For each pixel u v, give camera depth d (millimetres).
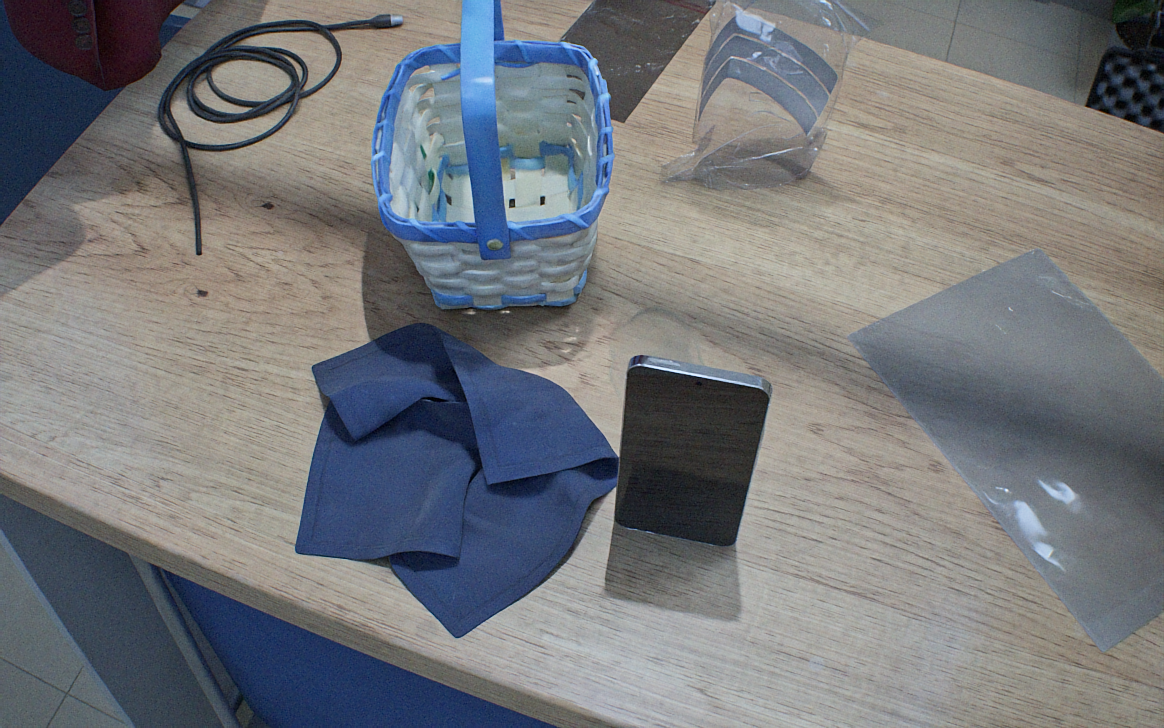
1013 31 2676
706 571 764
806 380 858
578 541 776
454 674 732
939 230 953
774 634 737
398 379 819
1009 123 1040
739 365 865
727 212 958
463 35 719
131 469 802
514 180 965
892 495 799
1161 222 969
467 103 692
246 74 1062
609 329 883
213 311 889
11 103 1573
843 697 710
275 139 1007
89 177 980
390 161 842
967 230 954
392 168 855
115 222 947
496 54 895
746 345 876
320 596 748
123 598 1291
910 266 927
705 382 654
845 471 811
